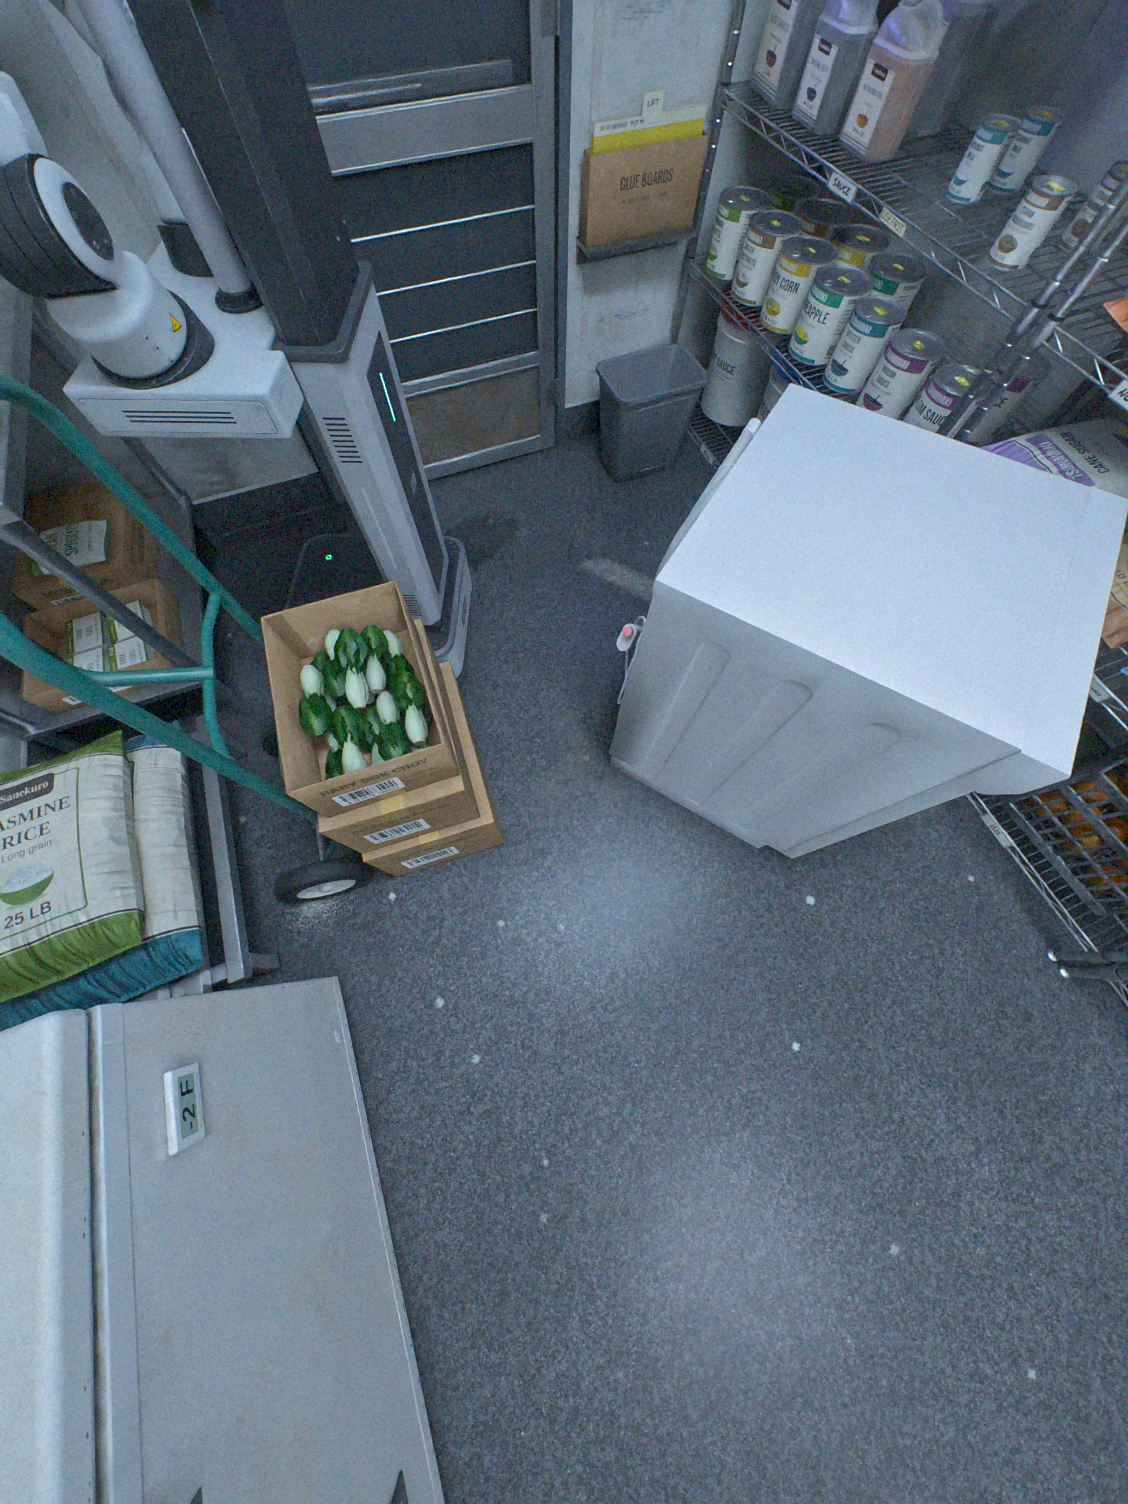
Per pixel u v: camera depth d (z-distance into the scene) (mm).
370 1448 815
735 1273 1115
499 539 2002
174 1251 611
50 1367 456
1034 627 771
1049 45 1121
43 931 980
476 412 1956
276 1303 734
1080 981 1352
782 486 896
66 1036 572
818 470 913
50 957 988
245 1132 797
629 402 1765
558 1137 1215
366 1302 942
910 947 1387
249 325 830
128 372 743
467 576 1700
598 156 1399
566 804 1555
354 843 1120
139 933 1025
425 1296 1100
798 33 1205
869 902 1435
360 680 997
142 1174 606
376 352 947
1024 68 1168
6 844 1043
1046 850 1328
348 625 1102
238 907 1254
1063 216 1099
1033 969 1364
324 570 1603
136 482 1744
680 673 984
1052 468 1074
